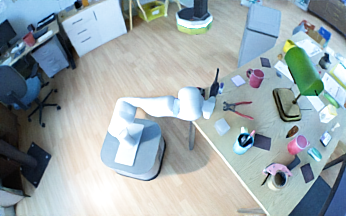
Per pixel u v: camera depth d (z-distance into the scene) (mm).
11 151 1226
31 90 1609
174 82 2043
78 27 2119
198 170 1493
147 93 1991
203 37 2474
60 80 2289
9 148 1206
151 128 1421
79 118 1893
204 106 659
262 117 902
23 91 1392
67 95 2108
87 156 1637
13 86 1277
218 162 1513
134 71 2199
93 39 2415
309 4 2845
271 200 663
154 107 597
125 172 1295
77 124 1851
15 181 1338
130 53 2406
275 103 941
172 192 1408
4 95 1267
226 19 2746
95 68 2320
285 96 926
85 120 1871
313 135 799
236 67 2102
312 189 1064
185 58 2247
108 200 1393
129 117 698
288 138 816
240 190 1350
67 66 2364
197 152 1584
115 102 1965
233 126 893
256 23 1494
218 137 869
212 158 1539
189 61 2211
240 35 2469
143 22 2858
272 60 1134
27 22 1908
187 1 2949
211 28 2599
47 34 1766
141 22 2865
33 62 2433
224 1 3180
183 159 1561
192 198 1364
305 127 834
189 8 2533
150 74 2144
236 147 772
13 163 1358
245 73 1080
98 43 2521
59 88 2200
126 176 1488
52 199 1386
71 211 1327
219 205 1305
